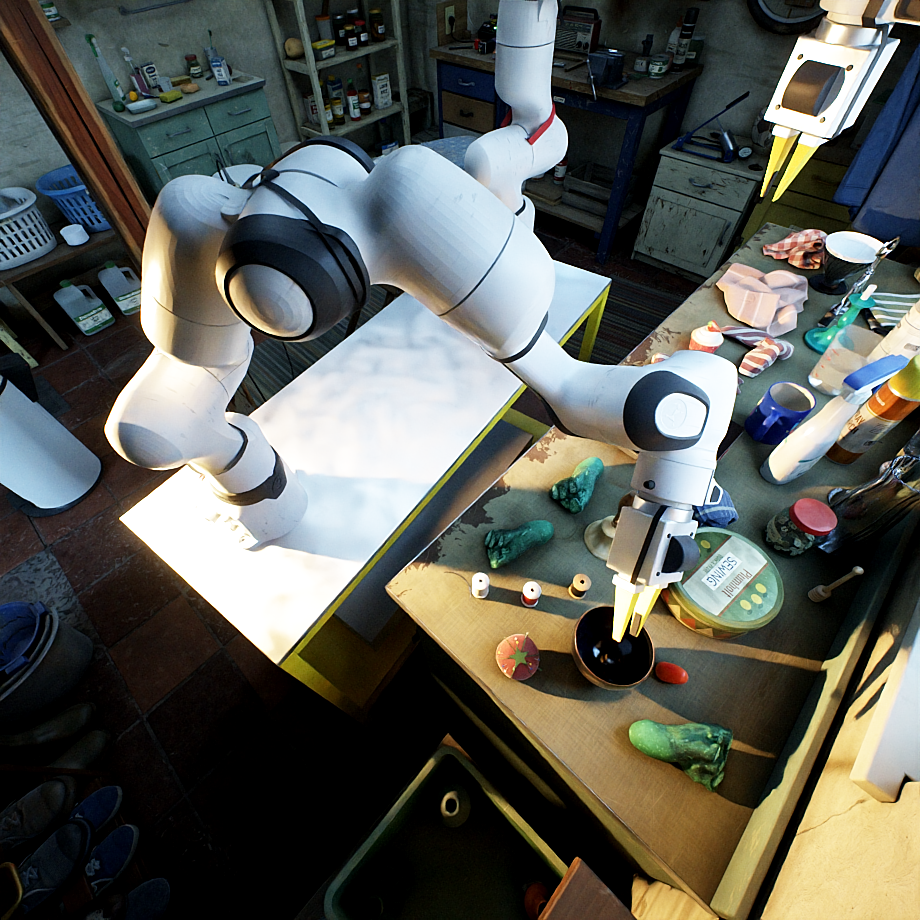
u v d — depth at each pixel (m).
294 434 1.013
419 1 3.303
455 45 2.830
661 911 0.686
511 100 0.919
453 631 0.750
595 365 0.583
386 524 0.871
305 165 0.386
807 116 0.566
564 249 3.041
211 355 0.514
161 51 2.566
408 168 0.347
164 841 1.317
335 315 0.382
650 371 0.498
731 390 0.536
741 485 0.887
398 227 0.358
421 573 0.811
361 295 0.385
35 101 1.034
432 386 1.081
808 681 0.684
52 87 1.000
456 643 0.738
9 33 0.919
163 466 0.578
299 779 1.390
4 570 1.843
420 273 0.381
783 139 0.611
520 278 0.388
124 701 1.539
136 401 0.548
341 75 3.321
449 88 2.900
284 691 1.535
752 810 0.599
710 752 0.594
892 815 0.438
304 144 0.423
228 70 2.631
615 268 2.884
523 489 0.903
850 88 0.524
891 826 0.431
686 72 2.354
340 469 0.951
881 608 0.709
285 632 0.760
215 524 0.877
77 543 1.901
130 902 1.145
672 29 2.431
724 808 0.601
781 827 0.542
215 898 1.240
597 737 0.654
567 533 0.843
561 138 1.015
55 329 2.767
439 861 0.958
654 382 0.487
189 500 0.922
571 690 0.691
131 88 2.560
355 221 0.366
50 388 2.458
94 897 1.043
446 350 1.153
